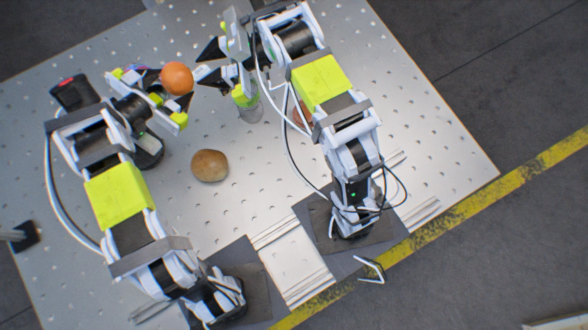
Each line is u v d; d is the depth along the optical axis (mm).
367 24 1085
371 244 890
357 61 1054
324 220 895
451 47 1992
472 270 1701
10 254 1722
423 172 972
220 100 1024
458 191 959
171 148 990
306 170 974
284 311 852
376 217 766
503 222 1756
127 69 968
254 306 846
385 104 1021
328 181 966
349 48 1065
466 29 2020
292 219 914
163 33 1078
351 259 881
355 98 551
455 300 1668
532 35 2010
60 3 2066
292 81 607
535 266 1705
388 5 2059
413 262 1710
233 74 678
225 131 1002
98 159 536
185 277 541
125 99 646
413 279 1691
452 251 1722
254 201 953
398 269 1702
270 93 1030
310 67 576
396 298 1670
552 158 1834
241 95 674
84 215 945
